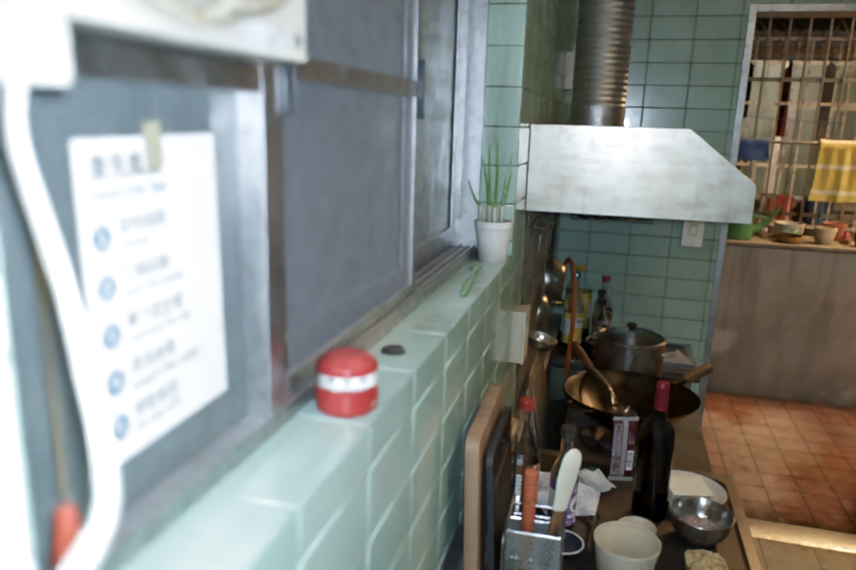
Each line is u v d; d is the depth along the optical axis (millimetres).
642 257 2740
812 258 4142
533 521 1090
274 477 560
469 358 1134
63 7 298
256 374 619
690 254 2691
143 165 460
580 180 1619
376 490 701
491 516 1073
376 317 910
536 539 1077
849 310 4155
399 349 862
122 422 462
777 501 3161
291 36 501
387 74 866
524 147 1553
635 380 2076
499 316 1417
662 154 1561
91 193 416
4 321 248
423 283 1162
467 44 1421
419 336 937
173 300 505
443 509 1039
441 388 951
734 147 2563
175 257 502
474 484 1039
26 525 265
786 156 6517
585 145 1599
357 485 646
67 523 344
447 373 979
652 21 2541
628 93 2617
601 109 1878
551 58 1931
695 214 1572
